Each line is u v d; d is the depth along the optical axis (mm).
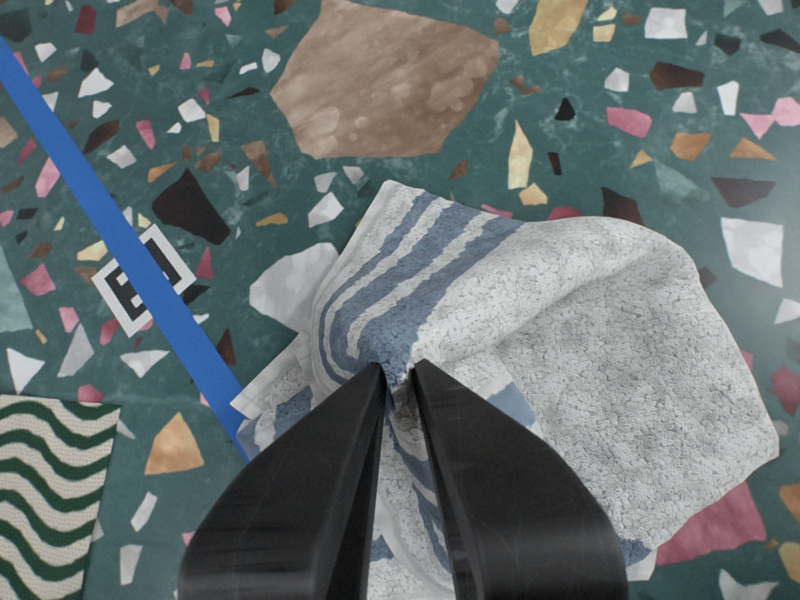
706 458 166
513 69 258
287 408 196
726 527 182
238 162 274
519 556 61
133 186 283
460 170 246
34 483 238
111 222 278
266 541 65
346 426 95
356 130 265
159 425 236
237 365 238
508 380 185
